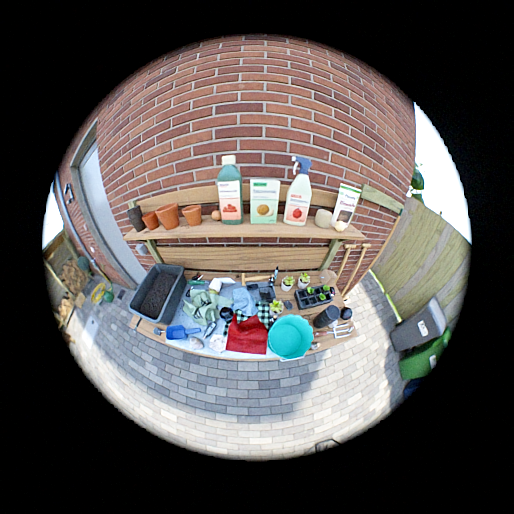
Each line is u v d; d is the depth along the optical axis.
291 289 0.673
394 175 0.344
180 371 0.626
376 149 0.284
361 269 0.953
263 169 0.444
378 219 0.578
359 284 1.579
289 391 0.551
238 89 0.188
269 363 0.835
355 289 1.510
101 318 0.597
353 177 0.428
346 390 0.379
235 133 0.334
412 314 0.550
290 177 0.464
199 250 0.675
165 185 0.442
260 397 0.515
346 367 0.624
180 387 0.463
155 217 0.426
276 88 0.185
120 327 0.713
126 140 0.202
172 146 0.328
